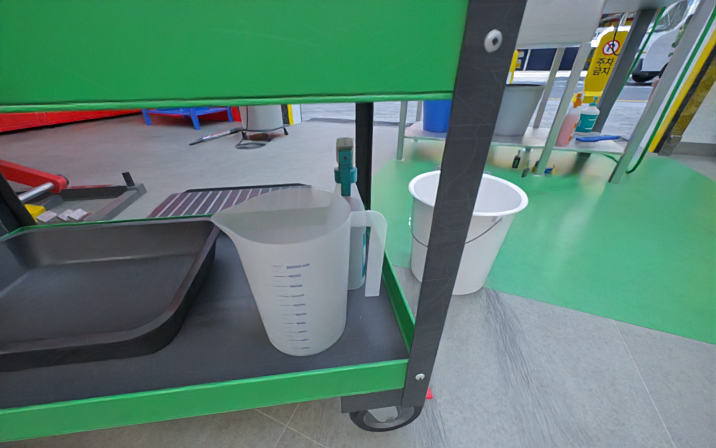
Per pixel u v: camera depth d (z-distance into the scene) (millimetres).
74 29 128
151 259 554
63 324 417
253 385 293
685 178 1427
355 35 143
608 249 902
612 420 475
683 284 757
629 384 527
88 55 134
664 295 723
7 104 141
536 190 1322
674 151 1794
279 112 2246
